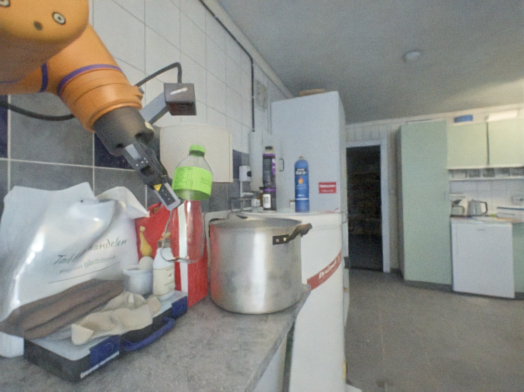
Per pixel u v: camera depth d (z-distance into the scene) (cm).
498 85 257.4
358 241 608.8
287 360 86.1
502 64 214.1
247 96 180.0
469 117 316.1
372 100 294.0
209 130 88.2
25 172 62.9
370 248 532.2
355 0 139.6
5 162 59.5
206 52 135.2
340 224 110.9
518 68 221.7
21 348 51.3
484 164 306.9
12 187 60.6
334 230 106.3
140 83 45.3
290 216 98.9
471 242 285.6
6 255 55.4
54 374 45.9
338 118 199.6
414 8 146.5
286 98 266.2
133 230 75.1
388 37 173.8
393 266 372.2
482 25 162.7
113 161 84.6
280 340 58.2
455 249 291.6
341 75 229.5
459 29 166.4
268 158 113.2
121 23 88.6
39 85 32.9
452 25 162.2
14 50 20.4
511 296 271.1
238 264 67.3
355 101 296.3
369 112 338.6
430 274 304.4
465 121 317.1
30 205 57.8
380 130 381.3
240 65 171.2
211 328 60.7
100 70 35.0
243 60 175.5
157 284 63.6
